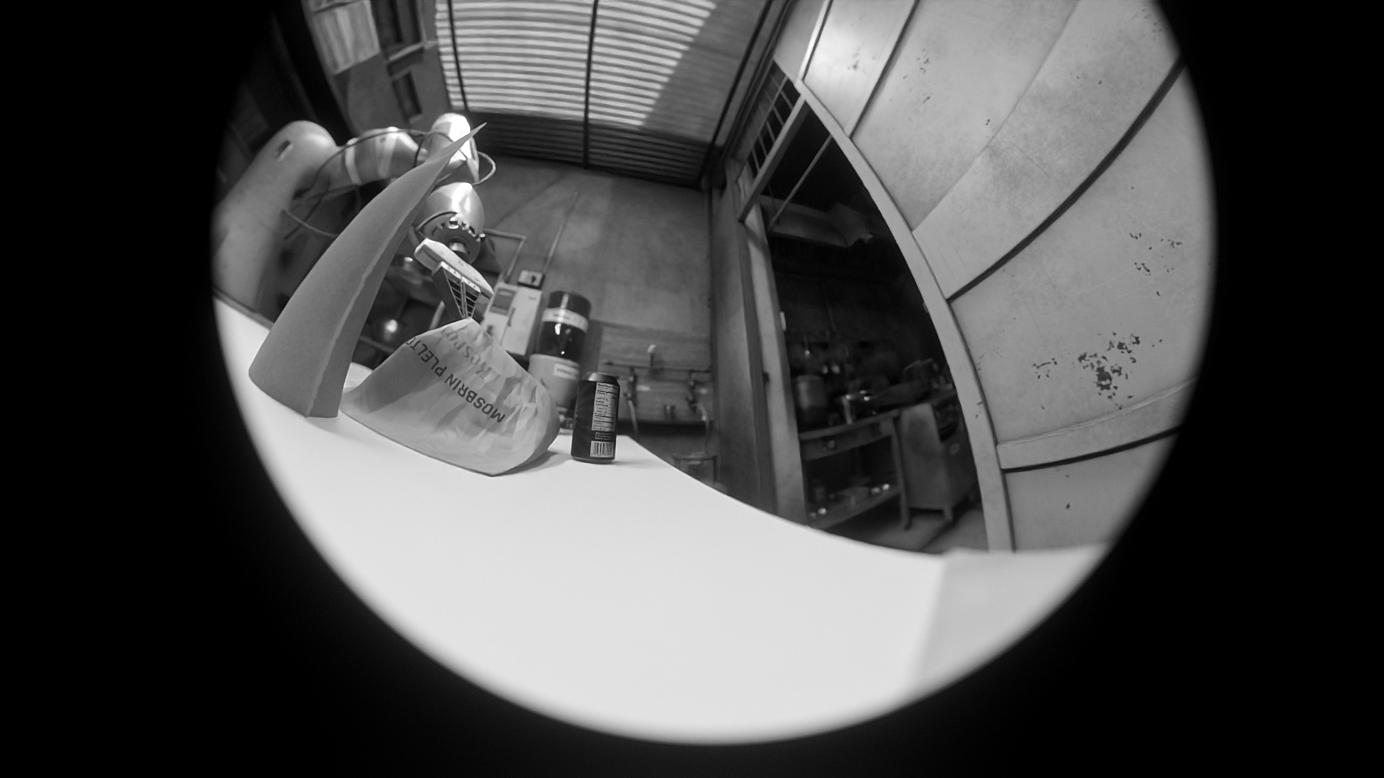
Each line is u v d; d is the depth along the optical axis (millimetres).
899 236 503
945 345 353
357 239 102
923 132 443
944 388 1336
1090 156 135
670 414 1298
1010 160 256
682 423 1268
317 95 541
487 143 2099
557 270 1694
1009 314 254
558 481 144
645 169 2684
